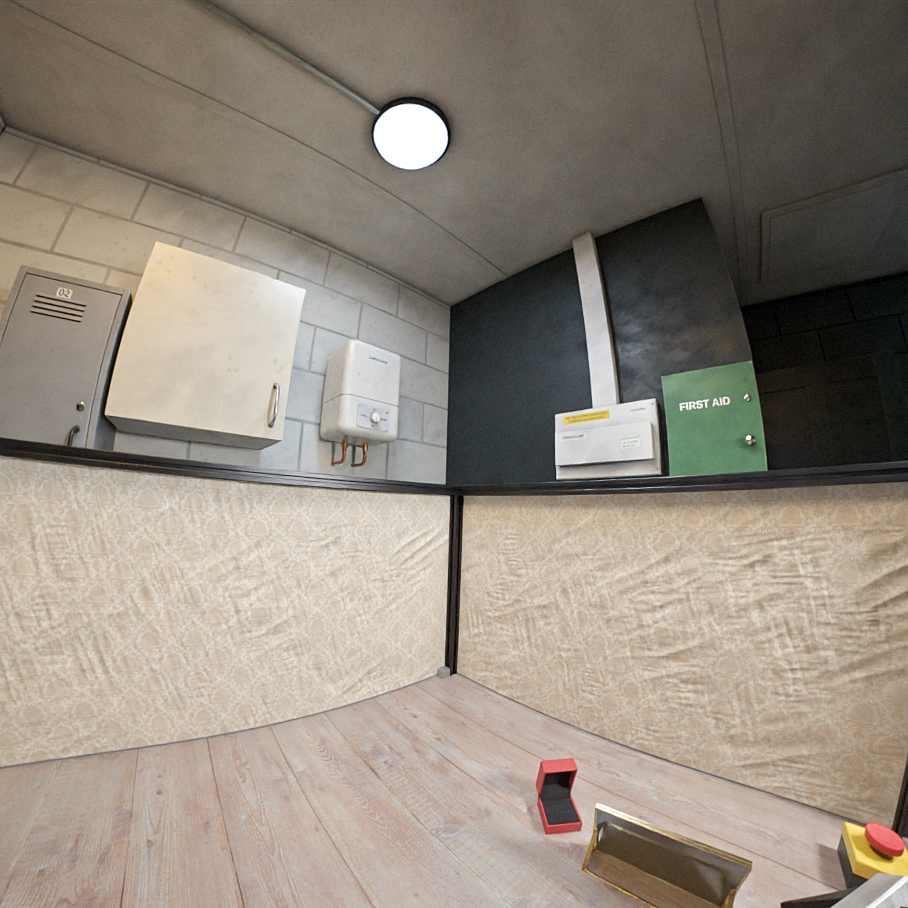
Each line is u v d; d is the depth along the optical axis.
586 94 0.673
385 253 1.542
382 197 1.170
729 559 0.462
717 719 0.410
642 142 0.791
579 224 1.252
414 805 0.412
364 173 1.045
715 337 0.938
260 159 0.916
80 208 0.701
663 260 1.080
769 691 0.359
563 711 0.652
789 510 0.394
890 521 0.270
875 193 0.604
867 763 0.221
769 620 0.389
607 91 0.648
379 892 0.250
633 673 0.555
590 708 0.605
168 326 0.760
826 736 0.273
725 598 0.455
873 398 0.946
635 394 1.164
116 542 0.446
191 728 0.472
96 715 0.362
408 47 0.581
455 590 0.949
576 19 0.471
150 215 0.886
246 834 0.301
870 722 0.235
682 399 0.924
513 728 0.641
